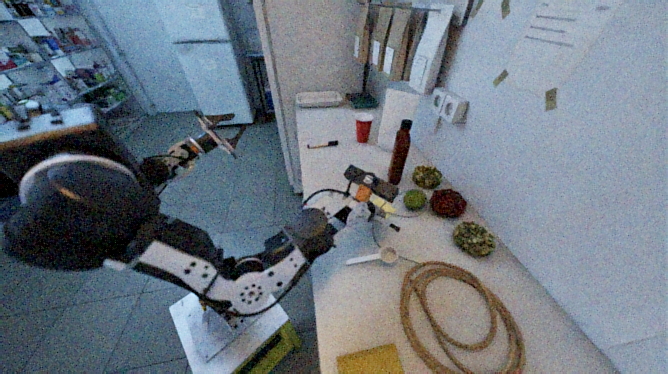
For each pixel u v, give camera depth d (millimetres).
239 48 2732
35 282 1349
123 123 2736
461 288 466
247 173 2208
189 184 2068
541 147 443
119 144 347
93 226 223
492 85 536
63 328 1166
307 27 1143
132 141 2658
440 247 542
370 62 1060
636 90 311
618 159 337
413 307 436
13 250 206
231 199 1923
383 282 473
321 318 418
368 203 458
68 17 2303
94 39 2445
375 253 527
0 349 1094
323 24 1148
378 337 396
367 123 854
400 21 745
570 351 384
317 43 1201
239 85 2627
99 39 2568
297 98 1228
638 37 303
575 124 384
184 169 2245
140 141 2661
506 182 531
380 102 1267
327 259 513
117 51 2677
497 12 501
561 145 409
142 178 352
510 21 474
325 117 1121
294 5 1073
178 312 807
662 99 289
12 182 1688
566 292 431
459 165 685
